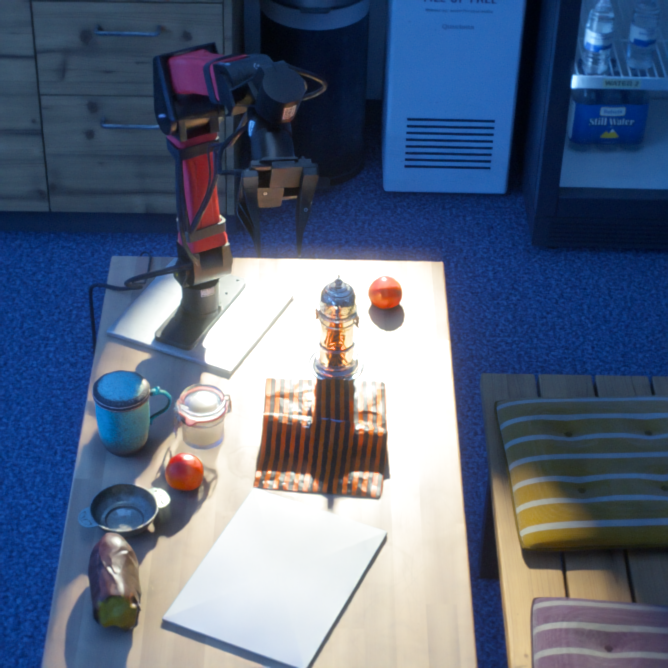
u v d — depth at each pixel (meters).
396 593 2.309
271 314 2.769
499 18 4.042
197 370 2.668
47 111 3.935
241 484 2.468
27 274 4.083
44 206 4.104
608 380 3.126
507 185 4.354
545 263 4.172
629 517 2.779
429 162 4.301
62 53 3.838
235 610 2.270
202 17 3.782
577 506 2.793
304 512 2.419
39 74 3.872
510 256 4.191
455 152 4.282
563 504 2.796
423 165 4.306
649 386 3.116
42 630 3.205
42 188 4.071
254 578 2.316
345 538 2.380
